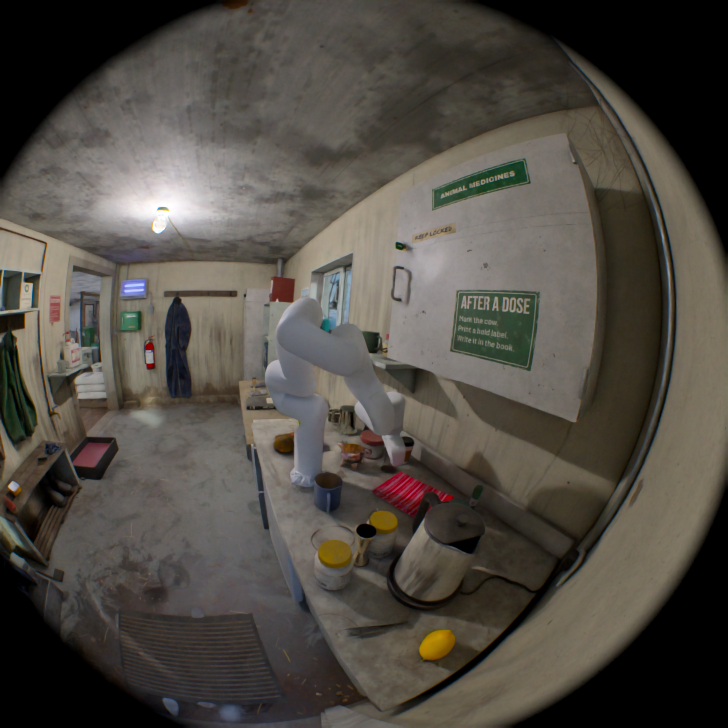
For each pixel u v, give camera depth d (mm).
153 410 2868
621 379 303
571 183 206
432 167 759
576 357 278
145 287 2566
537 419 519
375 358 944
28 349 703
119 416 2434
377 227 1178
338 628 276
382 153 778
